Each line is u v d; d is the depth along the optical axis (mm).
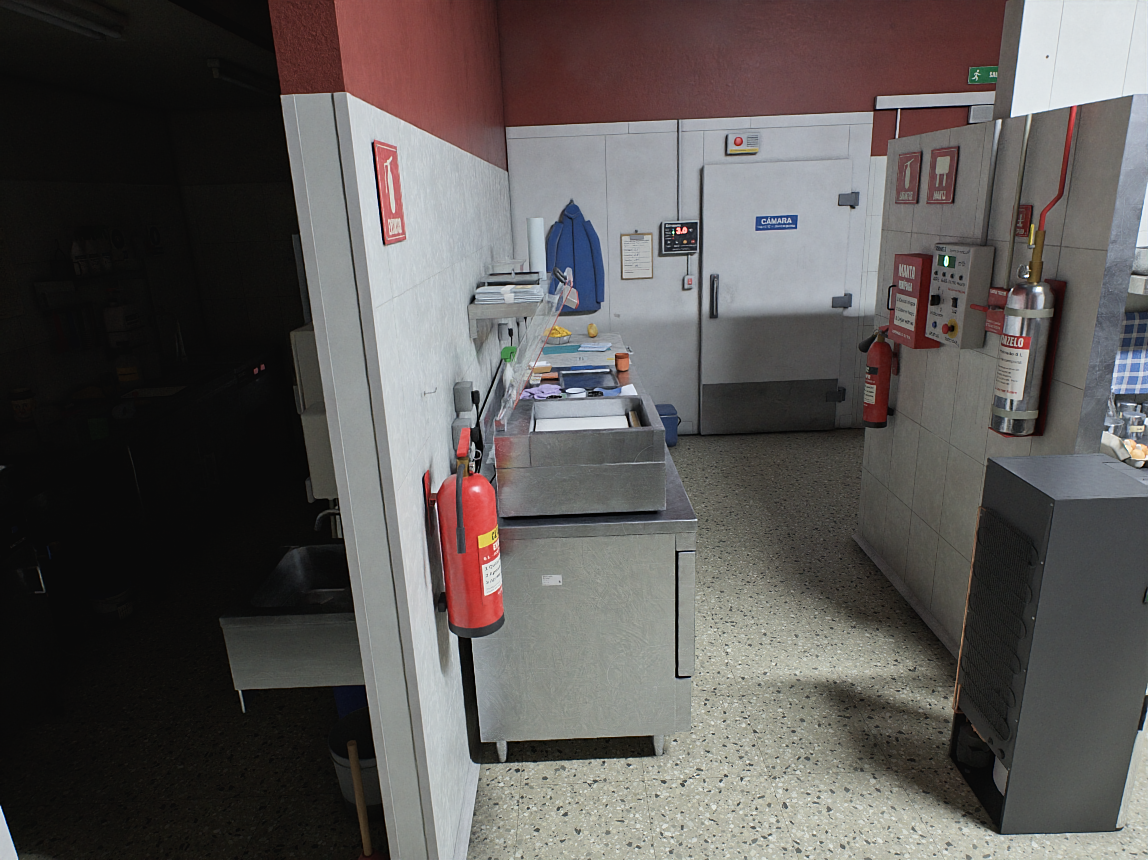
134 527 3573
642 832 2162
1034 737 2003
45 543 3592
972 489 2775
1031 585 1907
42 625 2666
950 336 2714
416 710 1732
